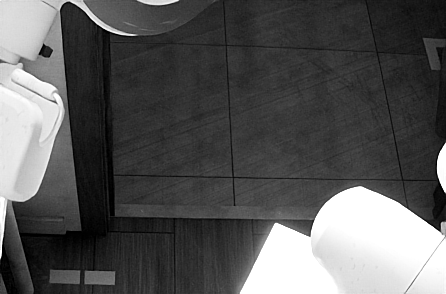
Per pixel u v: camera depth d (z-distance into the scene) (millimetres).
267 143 2128
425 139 2188
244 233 1963
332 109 2217
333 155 2126
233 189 2036
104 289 1838
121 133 2099
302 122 2180
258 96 2217
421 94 2283
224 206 1999
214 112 2169
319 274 1208
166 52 2277
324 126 2179
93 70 1422
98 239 1913
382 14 2460
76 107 1506
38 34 619
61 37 1366
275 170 2081
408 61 2354
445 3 2525
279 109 2198
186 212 1978
